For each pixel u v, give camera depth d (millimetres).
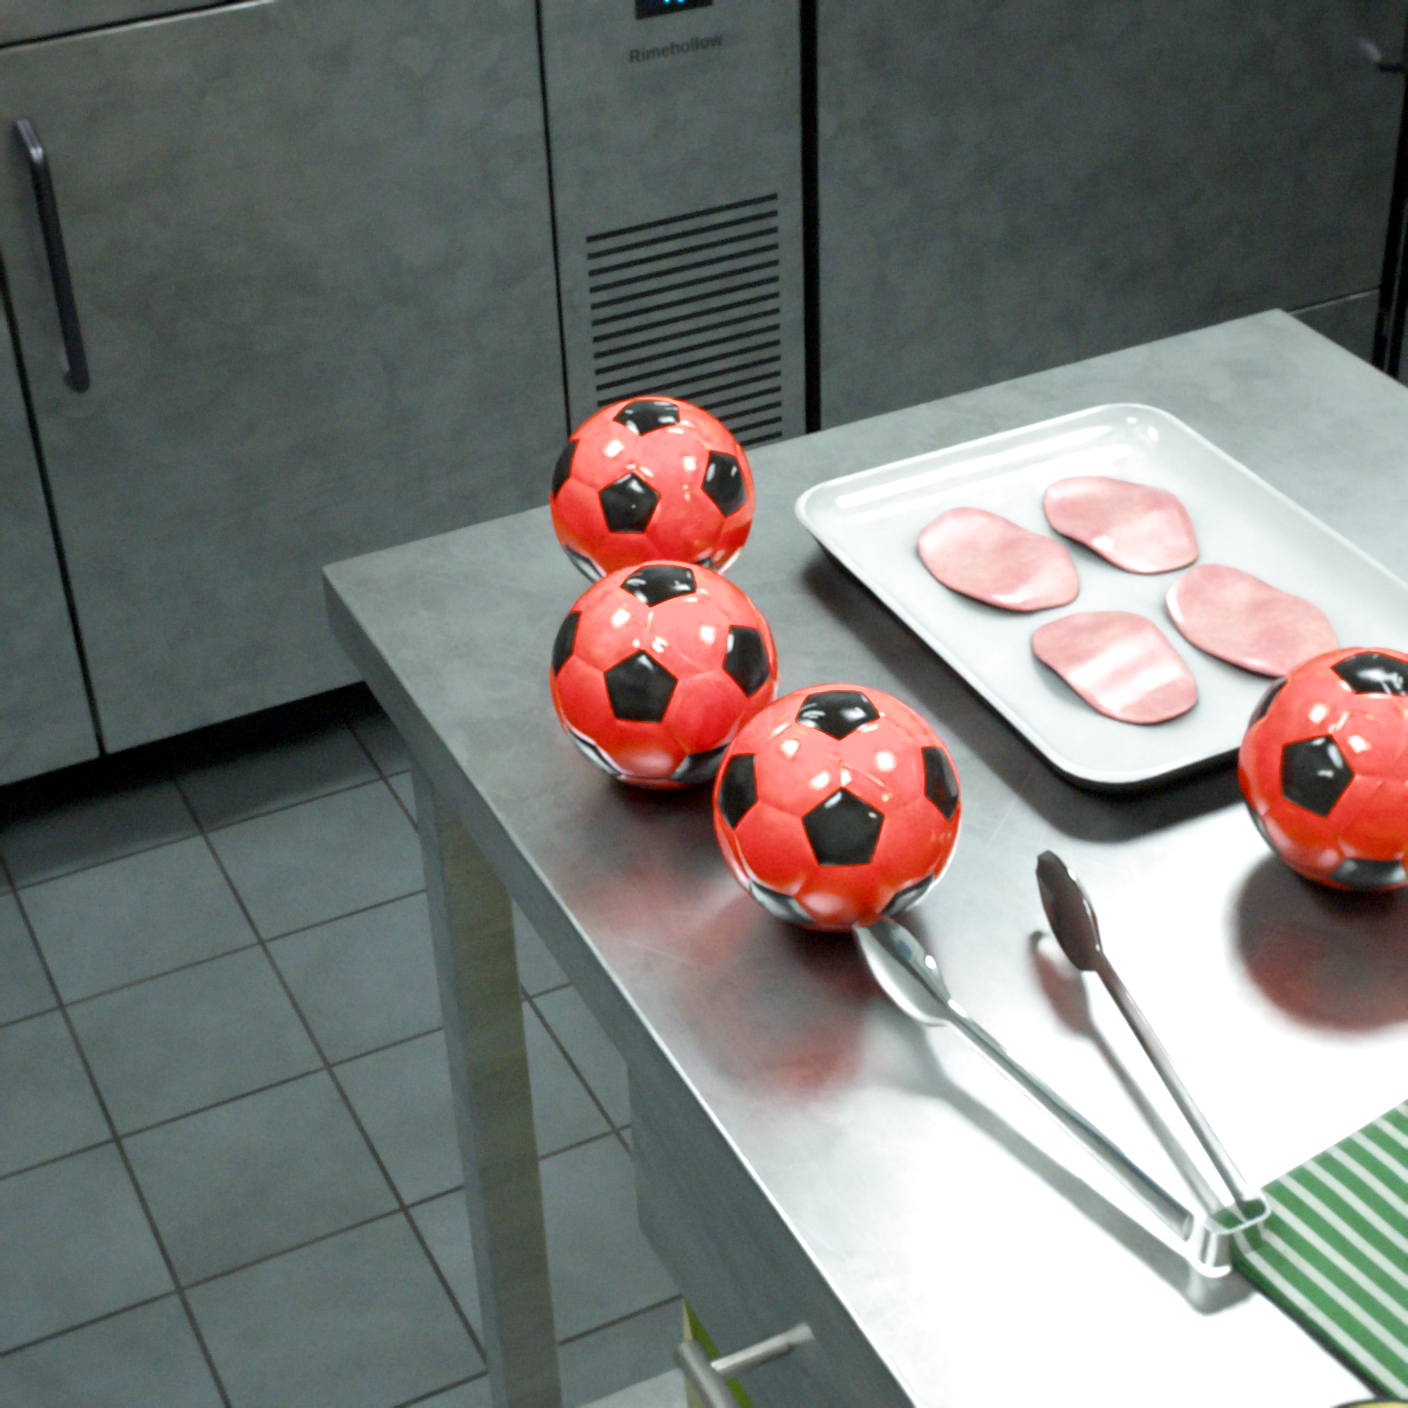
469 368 2407
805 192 2514
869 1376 834
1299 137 2729
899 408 2672
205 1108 2220
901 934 937
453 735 1125
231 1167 2158
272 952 2397
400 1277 2046
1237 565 1210
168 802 2605
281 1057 2273
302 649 2487
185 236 2207
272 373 2315
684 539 1154
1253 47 2636
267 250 2249
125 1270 2062
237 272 2247
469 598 1222
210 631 2428
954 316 2641
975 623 1176
